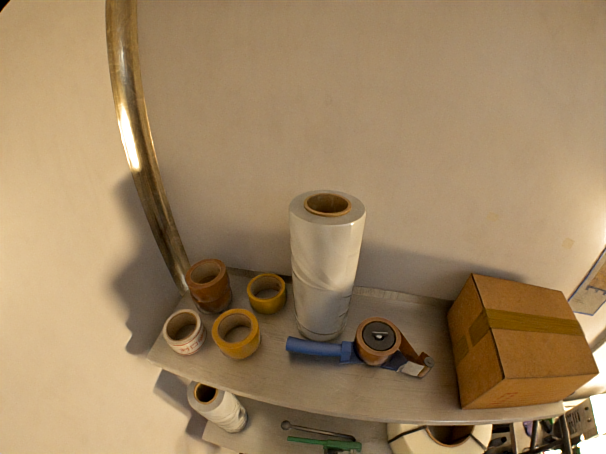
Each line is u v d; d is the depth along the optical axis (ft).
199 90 1.118
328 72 1.012
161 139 1.366
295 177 1.500
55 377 0.880
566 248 1.368
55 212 0.839
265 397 1.468
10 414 0.458
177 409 2.387
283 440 2.555
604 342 1.902
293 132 1.289
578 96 0.643
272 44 0.915
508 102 0.881
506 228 1.430
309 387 1.538
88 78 0.698
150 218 1.751
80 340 1.132
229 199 1.684
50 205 0.790
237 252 2.047
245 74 1.049
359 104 1.118
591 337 1.991
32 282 0.735
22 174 0.534
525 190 1.203
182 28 0.799
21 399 0.572
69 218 0.958
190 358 1.608
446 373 1.618
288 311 1.979
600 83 0.490
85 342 1.179
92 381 1.216
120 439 1.420
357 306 2.050
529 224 1.352
